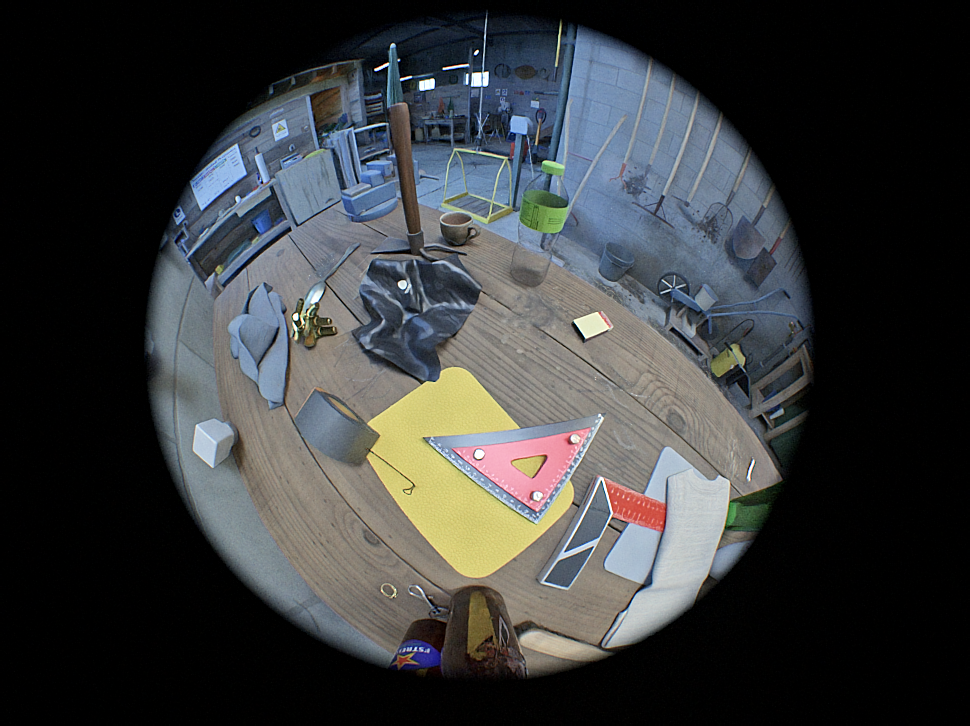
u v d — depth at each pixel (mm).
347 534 172
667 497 189
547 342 319
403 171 264
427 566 164
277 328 285
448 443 232
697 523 151
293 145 1457
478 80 4446
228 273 1519
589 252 1927
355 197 431
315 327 294
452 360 299
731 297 1076
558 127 1261
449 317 325
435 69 4367
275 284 375
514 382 286
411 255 411
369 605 119
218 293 457
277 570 97
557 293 372
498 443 234
